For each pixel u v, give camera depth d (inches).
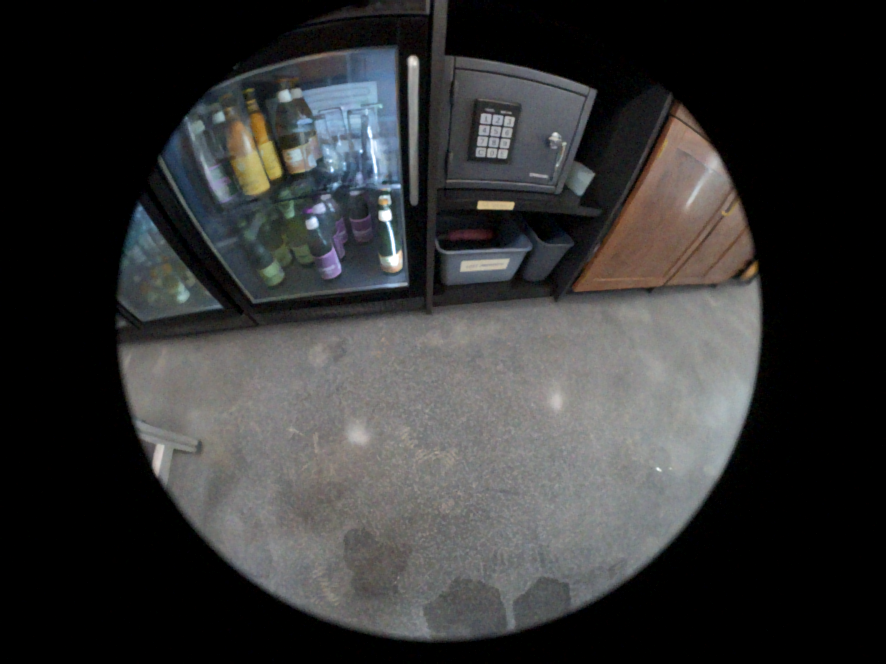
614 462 19.95
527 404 24.16
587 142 20.84
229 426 19.99
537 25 10.98
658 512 15.76
